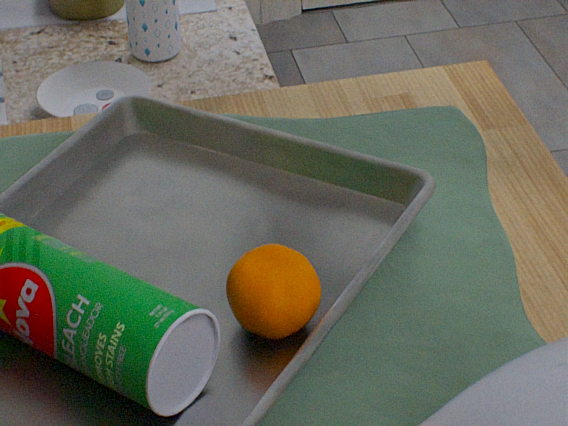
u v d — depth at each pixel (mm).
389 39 3228
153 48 1264
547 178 952
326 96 1059
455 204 928
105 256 884
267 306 778
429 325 821
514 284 850
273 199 932
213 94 1221
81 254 785
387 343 809
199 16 1354
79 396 772
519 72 3073
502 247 883
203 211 923
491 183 949
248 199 933
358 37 3241
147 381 718
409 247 889
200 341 755
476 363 791
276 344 804
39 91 1188
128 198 940
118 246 893
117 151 991
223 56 1281
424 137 1003
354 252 878
